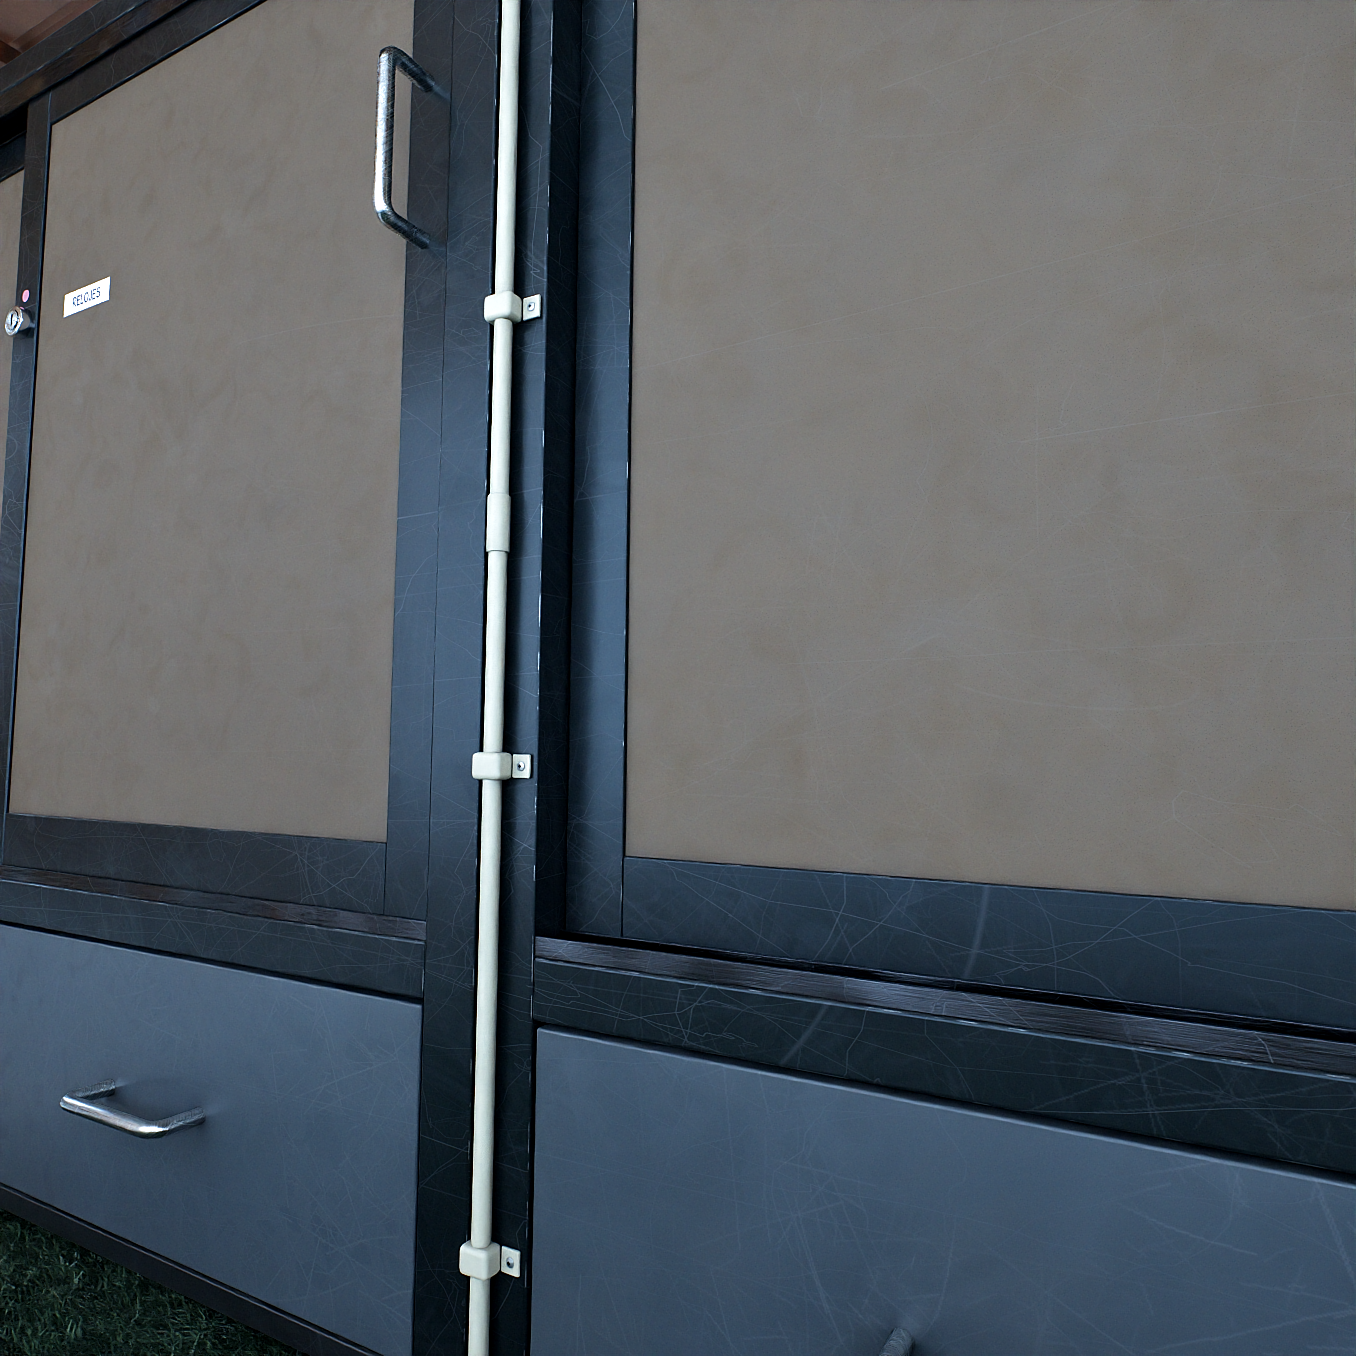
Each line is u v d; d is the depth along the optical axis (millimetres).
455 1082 488
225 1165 573
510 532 496
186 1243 585
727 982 418
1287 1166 317
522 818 479
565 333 509
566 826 497
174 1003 608
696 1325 413
